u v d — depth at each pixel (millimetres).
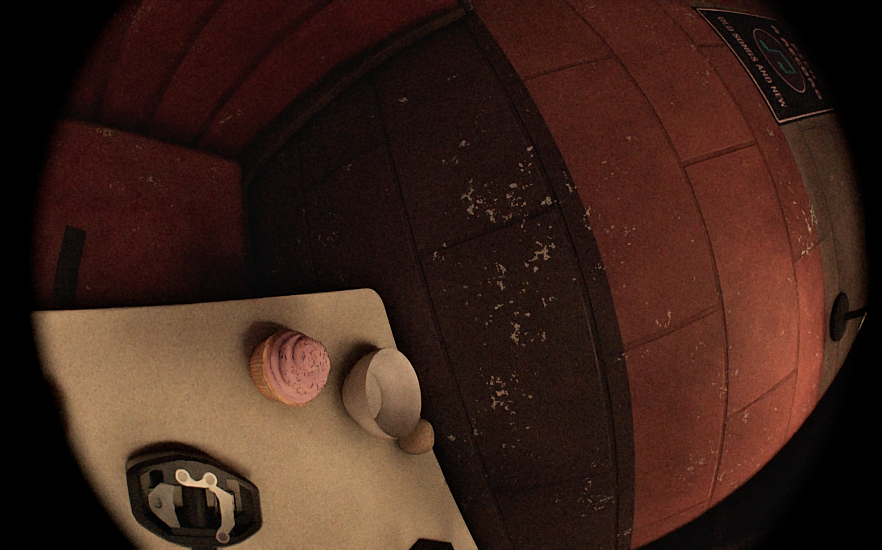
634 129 289
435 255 381
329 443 208
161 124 263
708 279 253
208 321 146
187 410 104
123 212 205
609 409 295
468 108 368
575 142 318
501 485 339
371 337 335
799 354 159
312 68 364
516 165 345
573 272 321
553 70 324
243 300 184
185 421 98
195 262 346
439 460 374
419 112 394
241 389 153
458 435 365
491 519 340
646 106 279
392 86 414
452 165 375
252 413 153
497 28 352
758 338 210
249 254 502
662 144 275
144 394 77
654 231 284
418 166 392
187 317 130
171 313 117
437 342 378
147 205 255
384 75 421
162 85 200
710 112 238
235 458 119
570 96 318
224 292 395
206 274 365
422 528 250
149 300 241
